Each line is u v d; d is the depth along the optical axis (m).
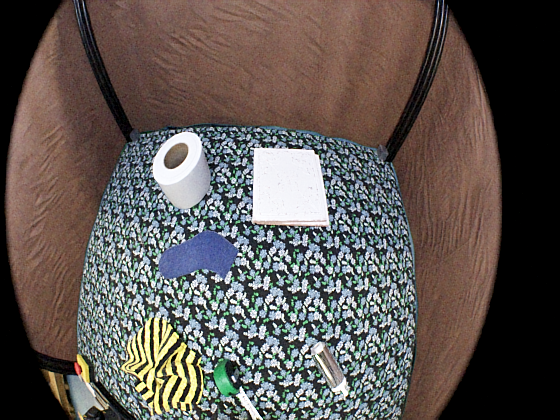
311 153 0.477
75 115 0.264
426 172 0.287
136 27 0.264
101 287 0.334
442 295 0.164
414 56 0.195
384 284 0.323
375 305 0.305
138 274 0.364
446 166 0.190
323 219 0.388
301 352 0.286
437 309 0.169
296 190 0.424
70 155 0.279
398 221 0.394
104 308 0.306
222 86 0.460
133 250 0.392
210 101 0.511
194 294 0.349
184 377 0.244
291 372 0.268
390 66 0.270
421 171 0.314
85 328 0.255
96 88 0.337
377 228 0.392
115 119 0.490
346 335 0.288
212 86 0.463
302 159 0.468
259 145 0.530
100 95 0.371
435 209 0.248
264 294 0.347
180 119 0.570
